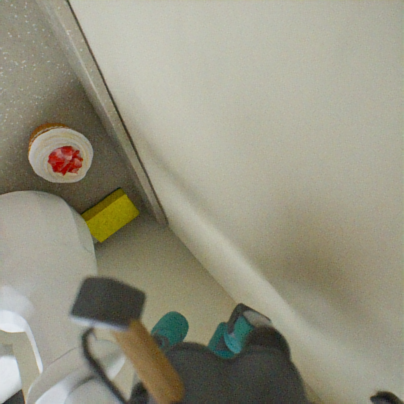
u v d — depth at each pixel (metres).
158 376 0.106
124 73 0.196
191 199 0.249
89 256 0.292
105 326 0.095
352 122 0.072
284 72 0.080
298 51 0.073
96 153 0.350
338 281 0.124
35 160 0.271
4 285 0.232
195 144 0.167
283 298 0.202
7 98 0.256
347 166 0.082
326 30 0.064
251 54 0.087
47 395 0.189
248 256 0.211
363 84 0.064
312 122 0.083
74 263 0.267
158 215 0.415
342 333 0.154
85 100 0.303
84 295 0.099
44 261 0.248
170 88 0.149
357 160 0.078
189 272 0.416
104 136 0.343
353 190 0.085
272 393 0.110
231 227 0.203
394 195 0.074
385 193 0.076
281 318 0.237
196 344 0.131
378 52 0.057
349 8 0.057
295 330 0.224
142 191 0.386
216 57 0.102
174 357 0.124
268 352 0.124
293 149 0.097
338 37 0.062
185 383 0.113
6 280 0.233
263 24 0.077
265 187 0.128
